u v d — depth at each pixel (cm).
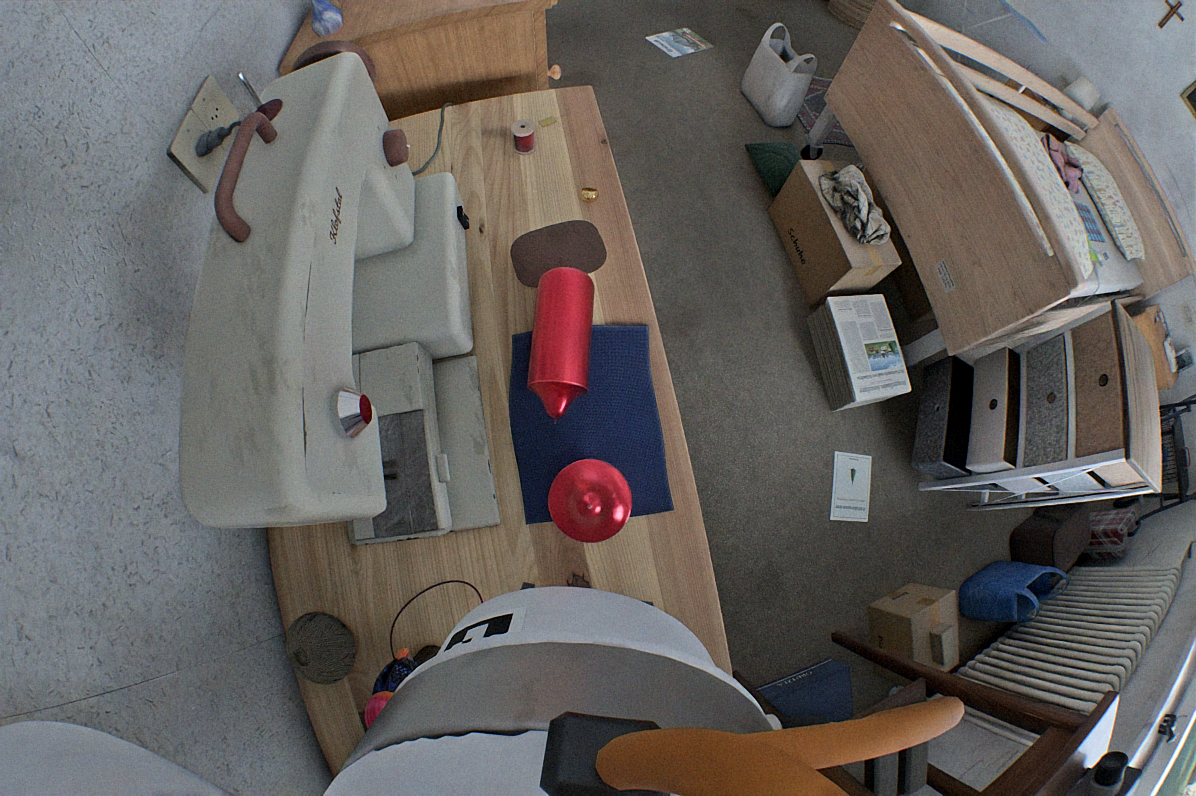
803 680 98.3
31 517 9.2
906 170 99.3
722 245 137.5
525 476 42.1
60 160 10.8
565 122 54.2
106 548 16.4
